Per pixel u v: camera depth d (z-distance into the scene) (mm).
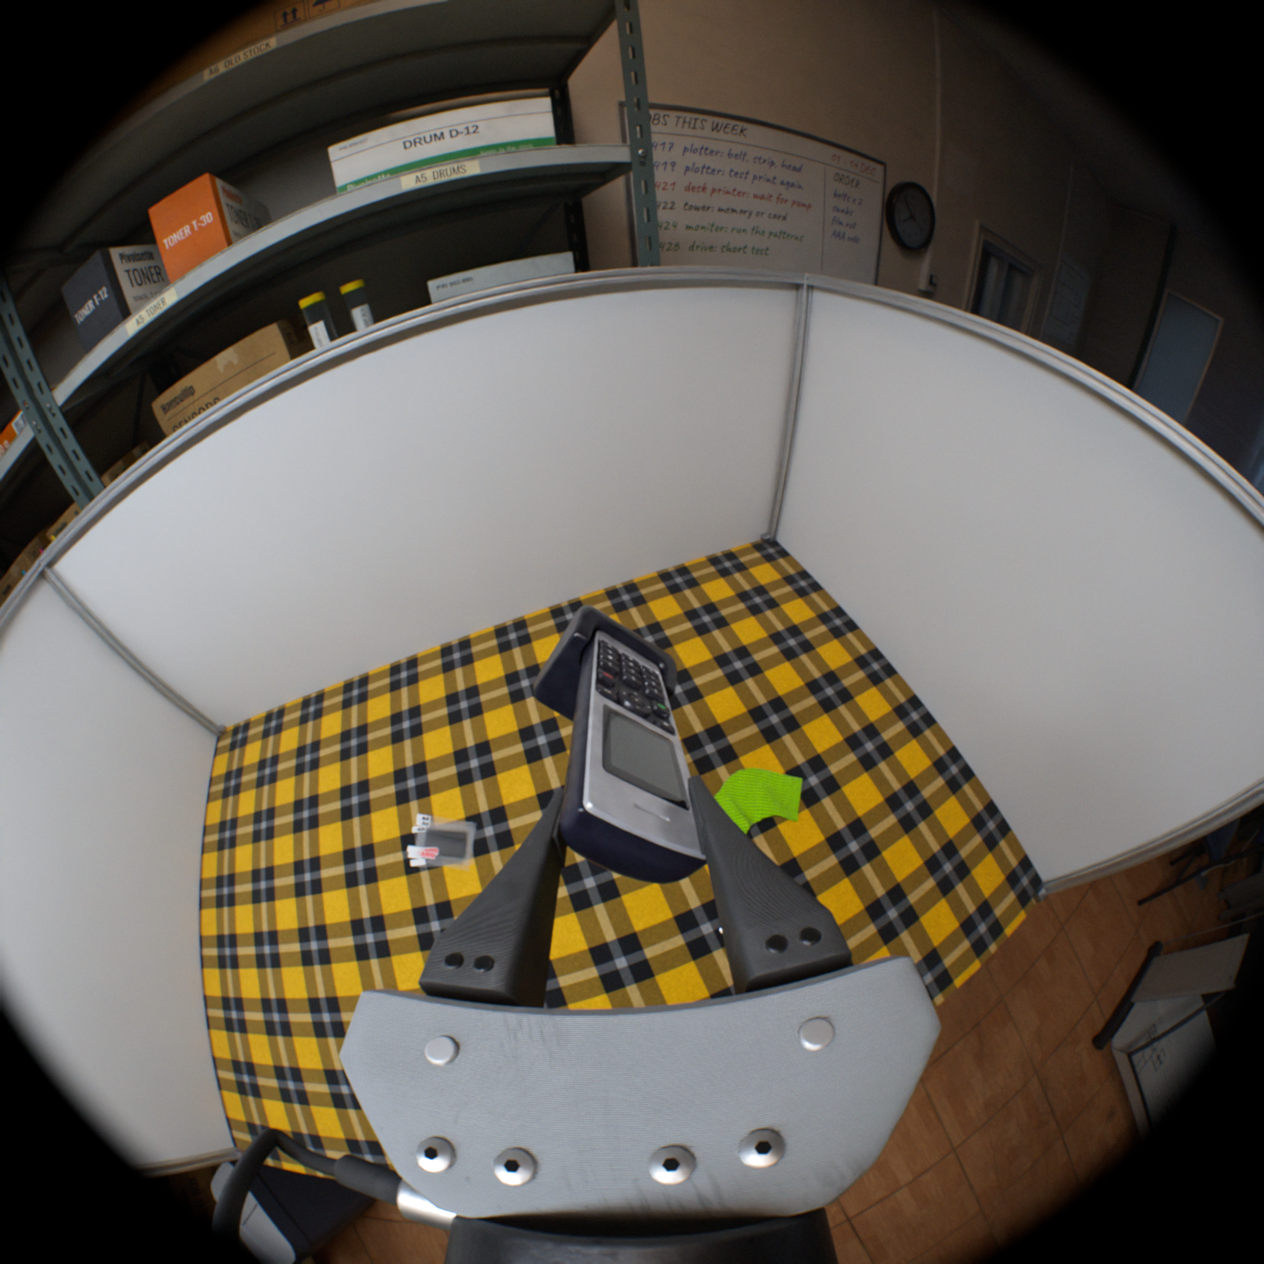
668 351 563
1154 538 192
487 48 207
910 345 412
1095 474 244
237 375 478
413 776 638
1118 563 245
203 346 512
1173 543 170
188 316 343
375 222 413
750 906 76
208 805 579
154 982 232
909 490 536
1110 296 976
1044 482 314
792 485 822
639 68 229
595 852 116
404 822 583
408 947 450
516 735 682
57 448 216
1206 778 136
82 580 327
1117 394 175
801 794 573
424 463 556
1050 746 380
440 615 775
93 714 342
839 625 777
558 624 838
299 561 564
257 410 378
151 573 417
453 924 77
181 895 401
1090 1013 438
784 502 873
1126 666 254
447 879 523
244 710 708
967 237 837
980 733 516
